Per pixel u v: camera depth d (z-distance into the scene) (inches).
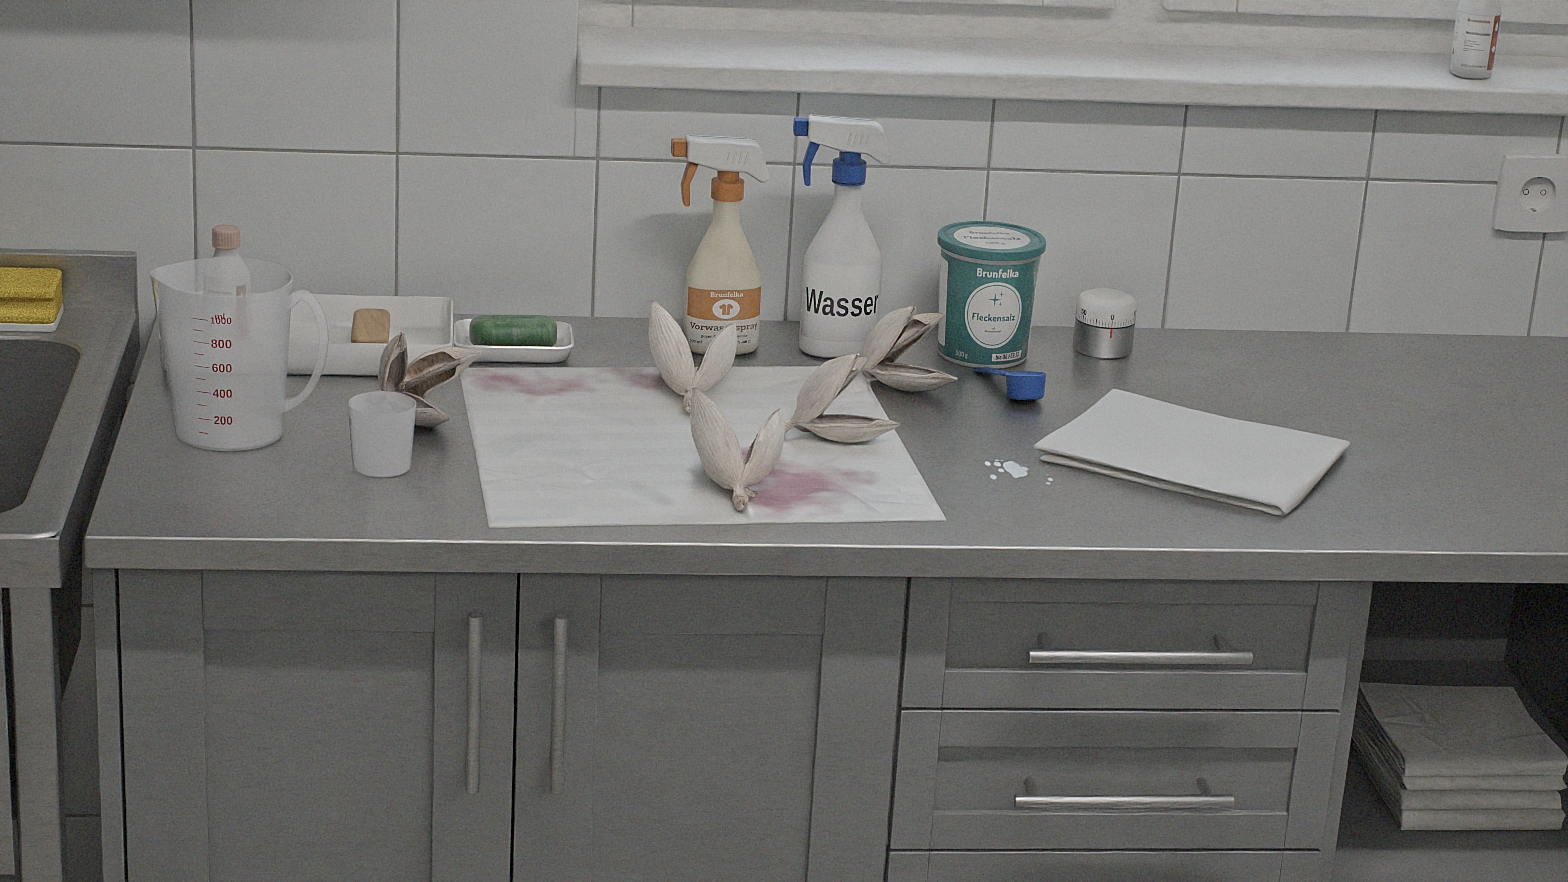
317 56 111.62
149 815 98.33
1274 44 120.75
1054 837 102.32
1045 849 102.70
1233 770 102.42
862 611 98.27
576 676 98.06
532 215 114.85
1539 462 106.72
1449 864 108.18
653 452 102.48
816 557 95.62
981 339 112.61
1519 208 118.63
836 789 100.70
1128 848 102.82
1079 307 115.01
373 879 100.48
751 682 99.18
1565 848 109.90
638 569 95.12
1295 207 118.07
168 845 98.82
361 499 96.92
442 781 99.00
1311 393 112.58
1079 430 105.62
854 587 97.91
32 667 95.11
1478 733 111.79
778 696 99.48
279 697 97.55
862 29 118.69
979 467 102.99
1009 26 119.29
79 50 110.59
